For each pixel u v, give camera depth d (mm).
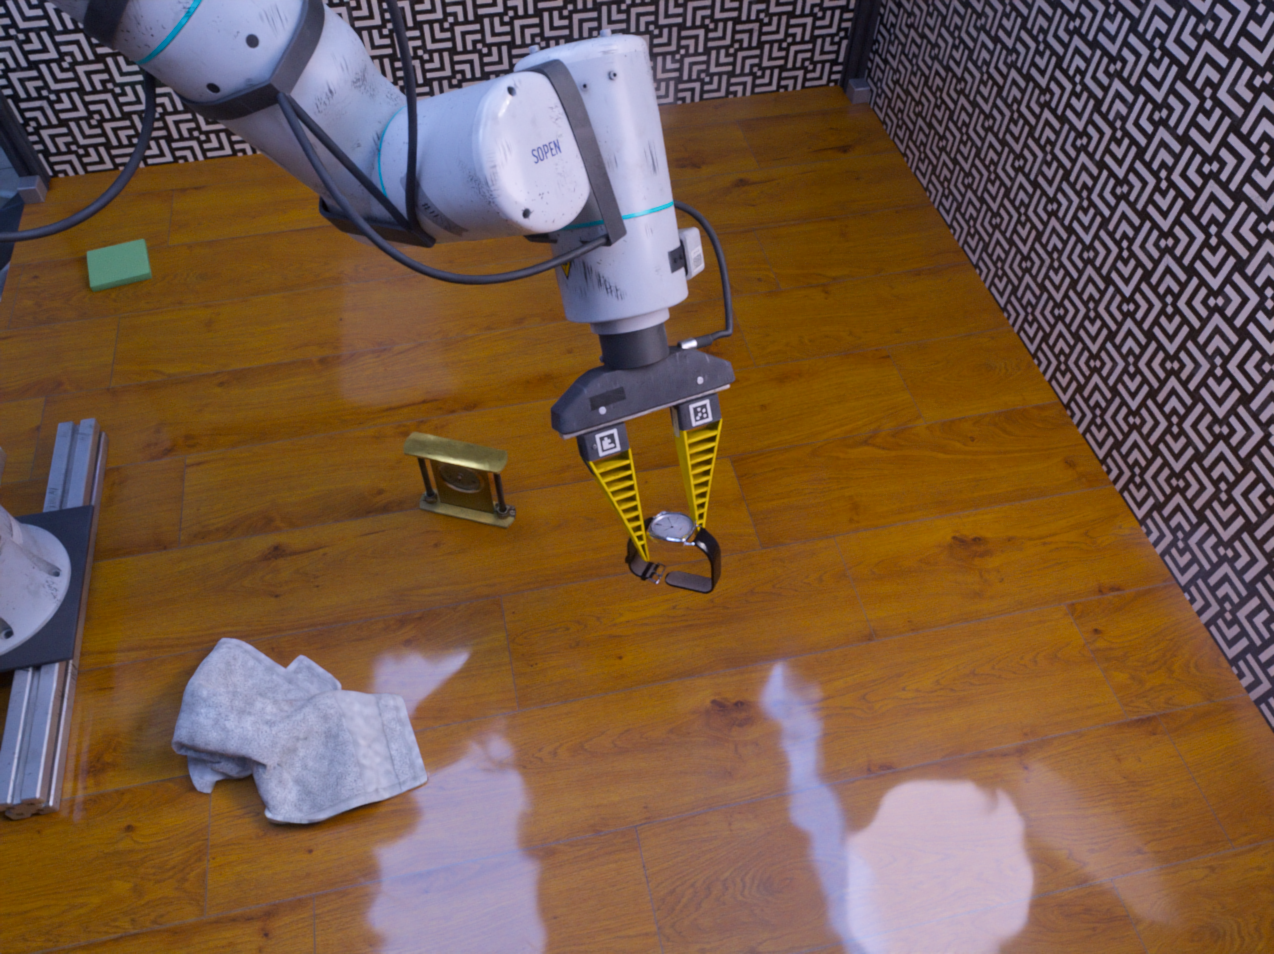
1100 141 1012
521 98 594
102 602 992
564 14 1379
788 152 1459
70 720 912
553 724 915
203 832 854
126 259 1293
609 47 640
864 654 959
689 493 813
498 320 1240
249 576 1011
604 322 726
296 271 1295
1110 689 938
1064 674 947
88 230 1344
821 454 1111
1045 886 829
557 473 1093
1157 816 865
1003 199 1208
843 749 901
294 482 1084
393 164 646
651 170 678
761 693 934
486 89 591
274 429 1130
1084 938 804
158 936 803
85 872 833
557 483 1085
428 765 890
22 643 912
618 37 647
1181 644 967
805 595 999
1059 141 1079
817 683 941
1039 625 979
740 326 1235
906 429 1134
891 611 988
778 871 835
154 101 605
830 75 1552
